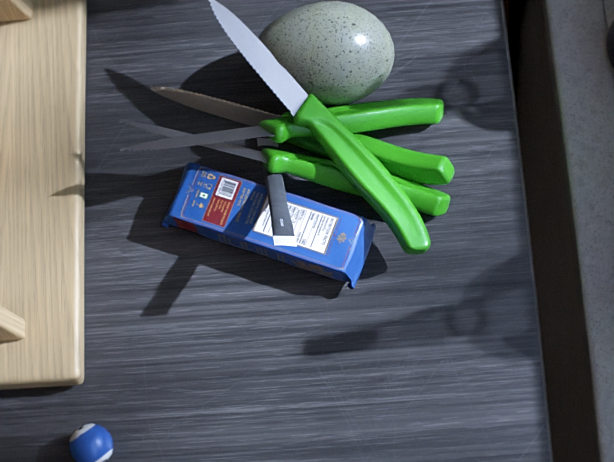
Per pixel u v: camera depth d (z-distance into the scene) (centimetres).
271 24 87.3
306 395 83.9
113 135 90.5
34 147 88.6
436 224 86.9
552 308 136.3
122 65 92.2
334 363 84.5
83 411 84.6
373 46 85.9
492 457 81.9
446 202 86.0
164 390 84.7
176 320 86.1
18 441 84.2
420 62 90.7
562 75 89.5
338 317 85.4
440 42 91.1
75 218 86.8
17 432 84.4
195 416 84.0
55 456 83.8
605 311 84.1
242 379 84.5
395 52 91.1
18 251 86.3
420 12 91.9
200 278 86.9
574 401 123.5
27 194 87.5
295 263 85.4
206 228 85.7
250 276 86.7
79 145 88.5
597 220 86.1
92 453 81.5
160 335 85.8
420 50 91.0
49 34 91.2
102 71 92.2
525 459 81.7
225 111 89.8
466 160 88.2
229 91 91.0
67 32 91.2
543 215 138.4
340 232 84.6
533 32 134.3
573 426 125.3
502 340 84.2
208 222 85.6
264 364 84.8
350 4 87.1
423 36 91.3
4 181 87.9
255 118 89.3
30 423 84.6
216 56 91.9
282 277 86.5
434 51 90.9
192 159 89.6
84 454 81.5
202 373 84.8
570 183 87.2
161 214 88.5
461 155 88.4
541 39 128.3
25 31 91.4
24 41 91.2
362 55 85.6
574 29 90.5
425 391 83.5
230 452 83.1
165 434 83.7
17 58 90.8
